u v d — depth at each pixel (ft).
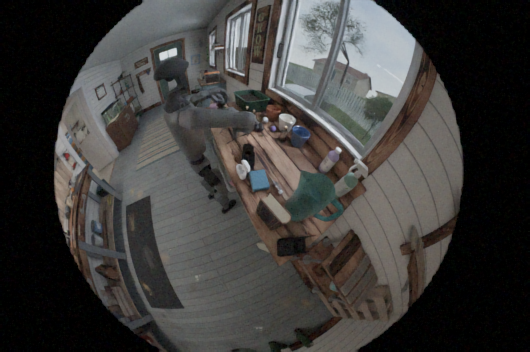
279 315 1.847
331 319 1.300
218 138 2.081
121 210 2.929
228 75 4.631
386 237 1.012
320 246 2.417
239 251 3.281
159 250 2.672
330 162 1.617
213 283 2.473
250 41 2.174
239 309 1.967
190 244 3.135
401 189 0.797
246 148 1.866
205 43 5.834
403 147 0.684
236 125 1.175
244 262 3.077
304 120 2.154
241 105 2.683
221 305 1.979
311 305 2.023
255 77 3.017
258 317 1.788
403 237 0.656
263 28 1.521
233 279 2.674
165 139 5.829
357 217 1.667
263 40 1.815
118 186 3.520
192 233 3.376
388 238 0.965
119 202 3.092
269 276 2.840
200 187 4.436
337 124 1.805
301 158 2.000
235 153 1.906
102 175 3.416
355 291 0.891
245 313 1.876
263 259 3.191
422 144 0.377
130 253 2.033
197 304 1.799
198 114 1.043
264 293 2.443
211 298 2.093
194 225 3.555
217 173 2.247
